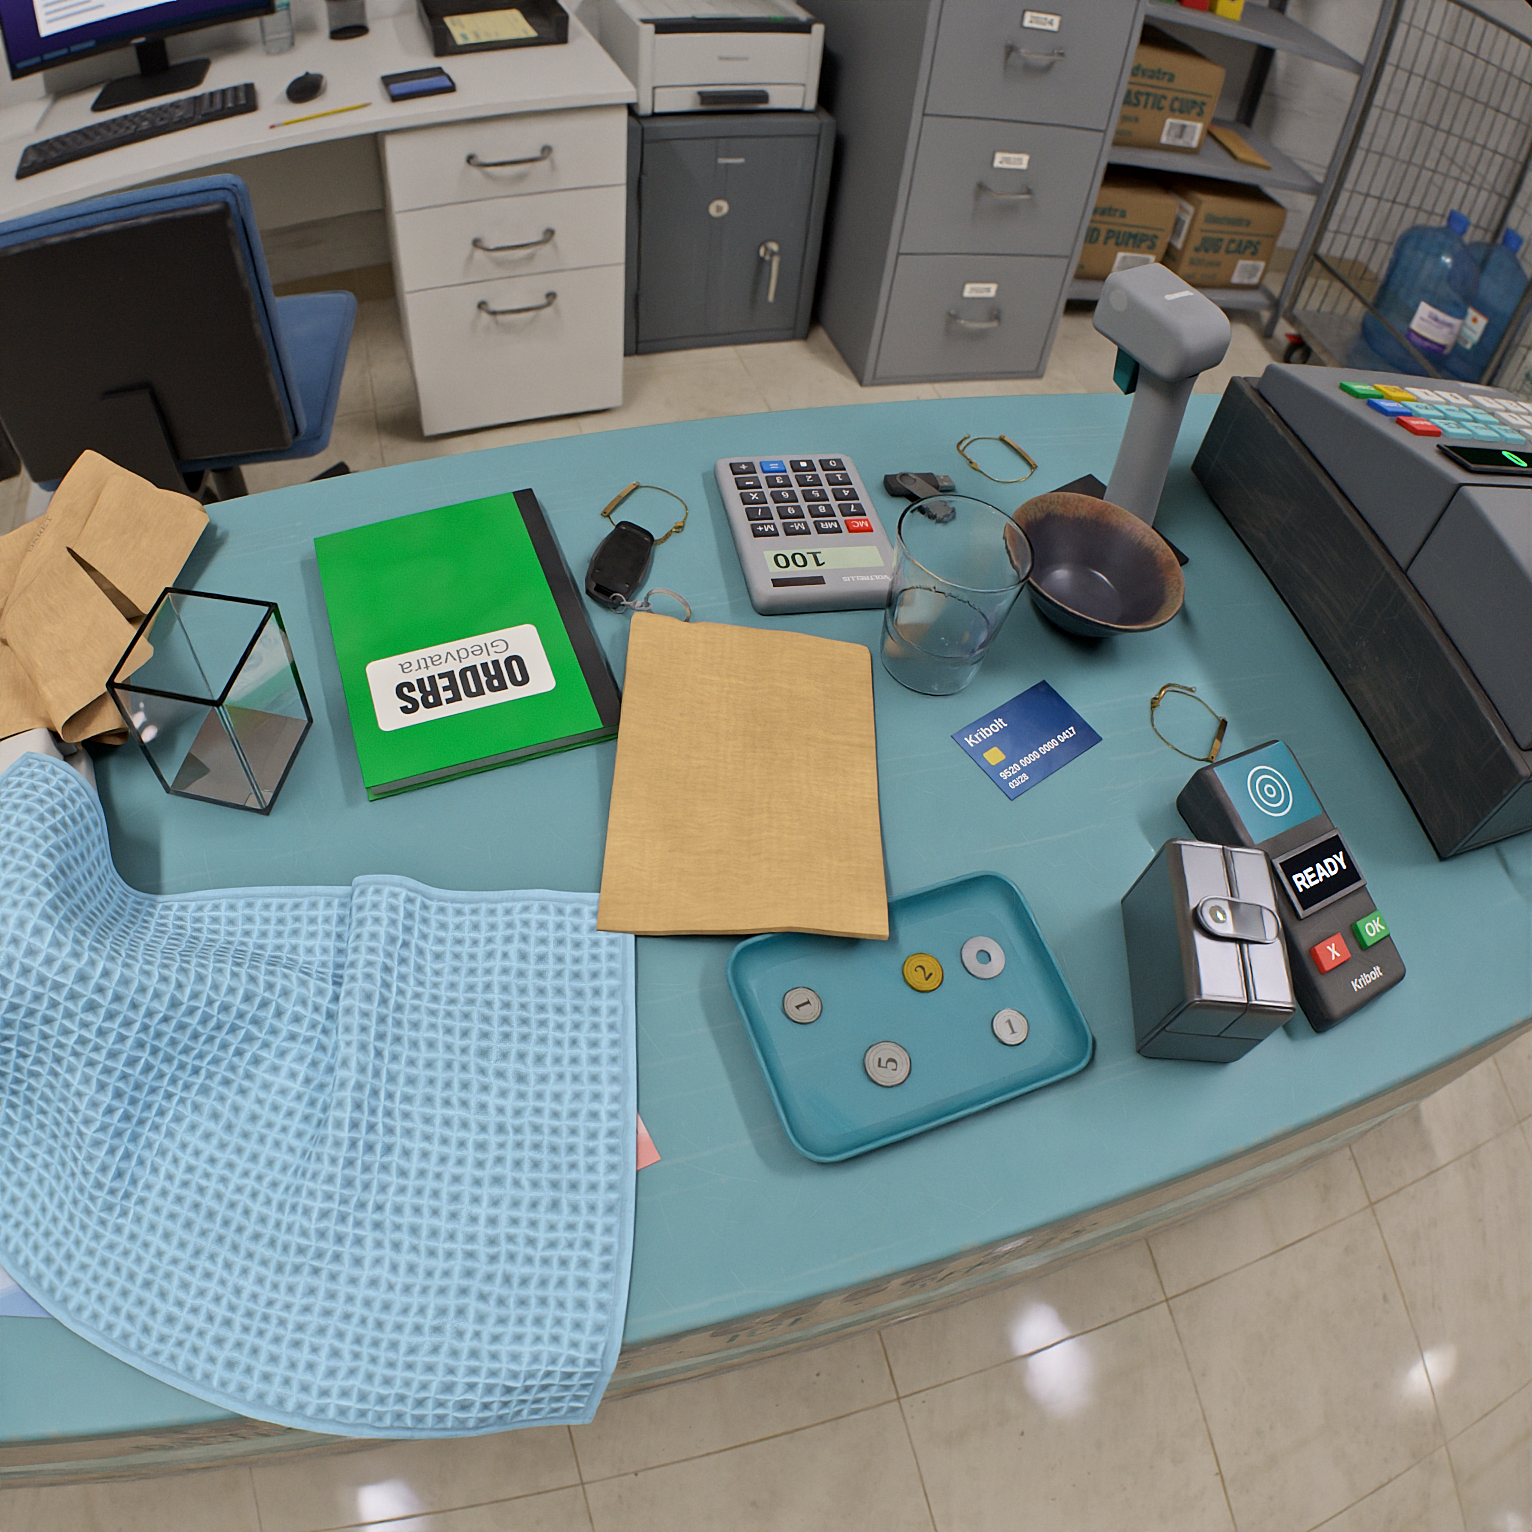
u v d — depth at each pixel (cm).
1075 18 147.1
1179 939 49.5
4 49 143.9
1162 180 221.5
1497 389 67.4
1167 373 58.4
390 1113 50.9
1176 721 64.3
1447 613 54.7
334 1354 46.0
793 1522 119.1
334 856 58.9
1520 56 162.1
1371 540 59.3
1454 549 52.6
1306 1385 123.8
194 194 103.5
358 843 59.3
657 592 64.7
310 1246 47.6
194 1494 118.8
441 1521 118.9
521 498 70.8
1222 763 57.5
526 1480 121.6
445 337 188.7
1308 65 204.2
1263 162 204.2
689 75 172.4
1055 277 202.5
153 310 114.6
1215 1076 52.8
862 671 64.9
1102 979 55.6
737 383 222.1
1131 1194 50.2
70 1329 46.1
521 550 68.3
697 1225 49.5
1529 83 165.0
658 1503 120.4
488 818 60.1
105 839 54.7
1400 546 57.3
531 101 149.1
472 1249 48.5
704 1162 51.0
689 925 55.6
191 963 50.6
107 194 181.9
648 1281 48.2
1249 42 199.6
